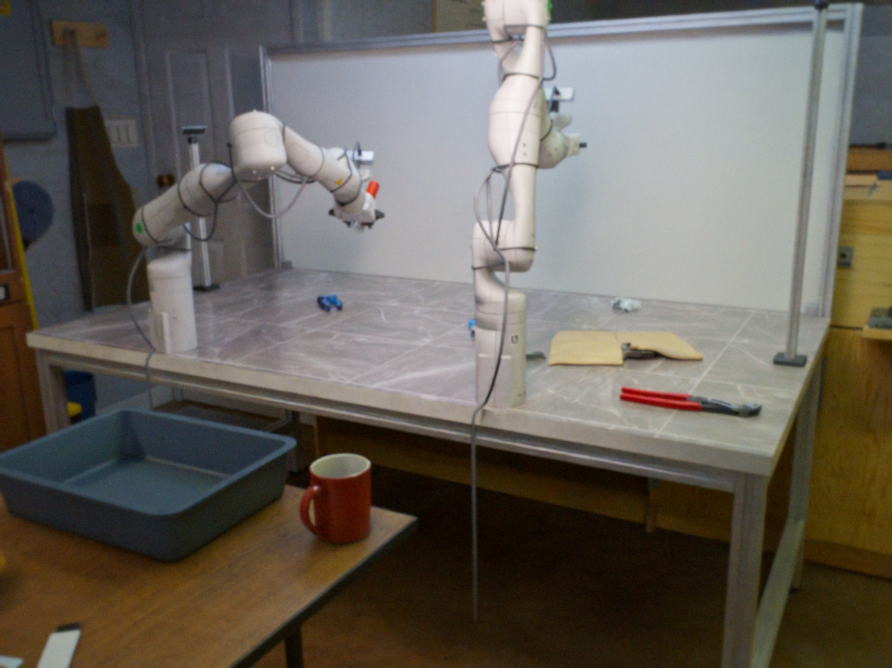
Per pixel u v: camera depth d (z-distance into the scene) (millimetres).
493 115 1456
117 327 2150
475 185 2508
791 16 1976
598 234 2359
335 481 1076
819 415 2267
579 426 1426
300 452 3083
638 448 1383
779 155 2086
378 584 2368
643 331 2002
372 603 2277
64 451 1295
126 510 1044
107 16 3417
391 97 2575
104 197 3469
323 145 2739
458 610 2237
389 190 2657
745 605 1368
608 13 5368
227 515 1134
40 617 956
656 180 2246
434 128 2529
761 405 1458
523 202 1439
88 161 3403
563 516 2737
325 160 1745
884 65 4670
